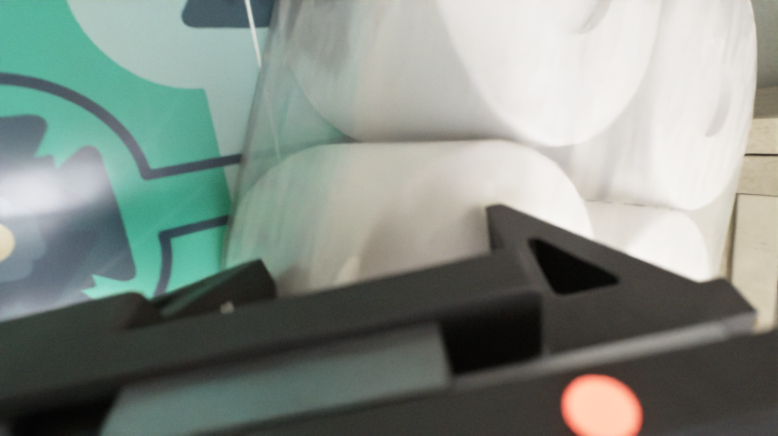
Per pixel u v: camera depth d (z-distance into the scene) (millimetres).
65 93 135
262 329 50
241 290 95
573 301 73
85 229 143
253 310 53
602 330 67
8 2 125
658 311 67
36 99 132
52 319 63
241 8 162
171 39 150
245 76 166
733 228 508
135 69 145
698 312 65
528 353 52
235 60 163
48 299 140
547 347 67
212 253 168
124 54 143
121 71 143
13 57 127
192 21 153
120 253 150
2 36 125
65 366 53
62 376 52
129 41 143
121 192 148
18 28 127
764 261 485
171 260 160
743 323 64
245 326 51
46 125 134
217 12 157
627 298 70
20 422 56
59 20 132
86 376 51
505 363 53
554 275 91
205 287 86
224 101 163
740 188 486
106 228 147
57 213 138
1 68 126
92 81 139
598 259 79
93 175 143
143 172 151
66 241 141
